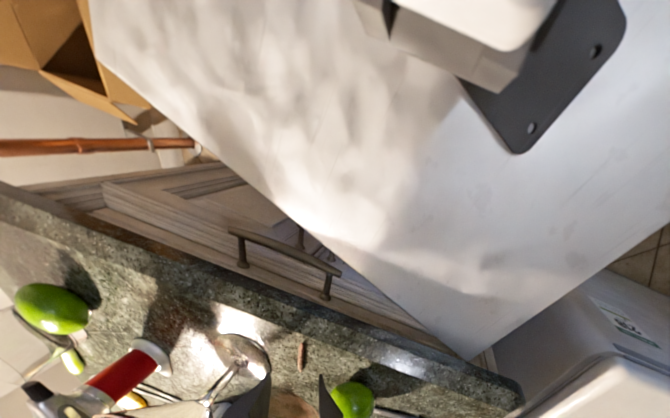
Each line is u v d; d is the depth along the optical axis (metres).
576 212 0.221
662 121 0.178
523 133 0.189
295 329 0.289
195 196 0.484
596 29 0.153
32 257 0.287
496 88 0.111
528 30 0.077
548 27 0.096
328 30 0.178
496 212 0.232
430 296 0.300
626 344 0.384
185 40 0.195
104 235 0.263
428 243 0.261
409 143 0.211
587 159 0.198
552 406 0.392
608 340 0.371
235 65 0.199
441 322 0.321
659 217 0.213
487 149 0.205
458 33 0.096
